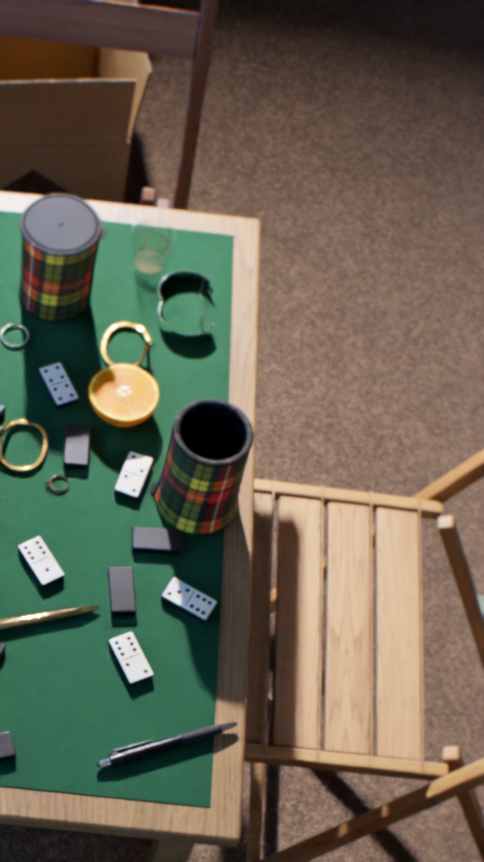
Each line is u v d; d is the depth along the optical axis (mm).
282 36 2950
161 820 1534
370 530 2082
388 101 2890
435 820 2315
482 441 2584
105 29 2008
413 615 1914
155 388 1693
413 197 2793
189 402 1725
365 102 2886
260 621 1903
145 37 2009
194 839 1536
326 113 2869
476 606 2124
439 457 2568
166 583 1635
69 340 1753
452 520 1962
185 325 1767
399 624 1909
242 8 2978
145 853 2283
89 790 1543
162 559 1646
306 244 2737
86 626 1613
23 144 2462
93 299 1777
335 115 2868
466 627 2444
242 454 1557
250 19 2966
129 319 1768
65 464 1680
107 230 1819
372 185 2801
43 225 1664
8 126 2419
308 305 2682
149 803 1541
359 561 1941
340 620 1908
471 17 3001
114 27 2005
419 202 2789
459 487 1951
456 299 2702
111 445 1700
